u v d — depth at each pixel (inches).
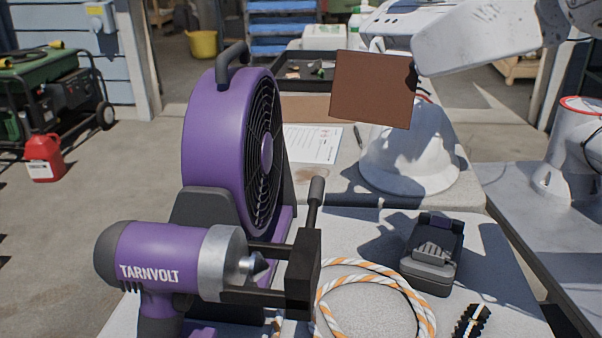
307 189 35.14
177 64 185.63
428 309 23.06
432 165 34.81
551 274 30.37
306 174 37.24
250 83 20.58
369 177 35.93
